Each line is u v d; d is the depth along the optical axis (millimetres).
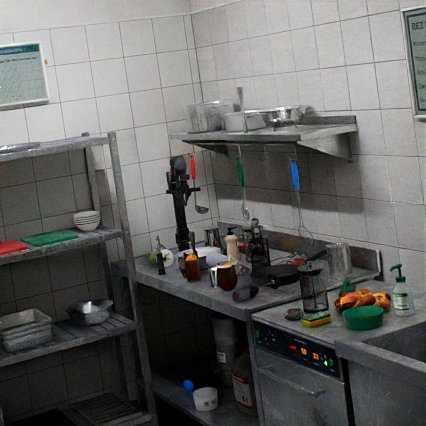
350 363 3014
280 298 3679
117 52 4918
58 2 4765
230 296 3821
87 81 4836
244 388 4151
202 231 5152
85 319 4495
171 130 5066
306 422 3313
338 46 3935
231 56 4788
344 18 3867
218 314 4600
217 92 4990
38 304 4701
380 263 3908
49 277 4730
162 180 5038
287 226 4549
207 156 5171
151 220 5005
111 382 4886
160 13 5040
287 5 4240
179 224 4714
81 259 4813
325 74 4054
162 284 4273
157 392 4634
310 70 4154
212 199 5184
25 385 4665
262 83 4550
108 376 4879
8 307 4627
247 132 4236
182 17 5103
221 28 4838
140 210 4974
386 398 2853
